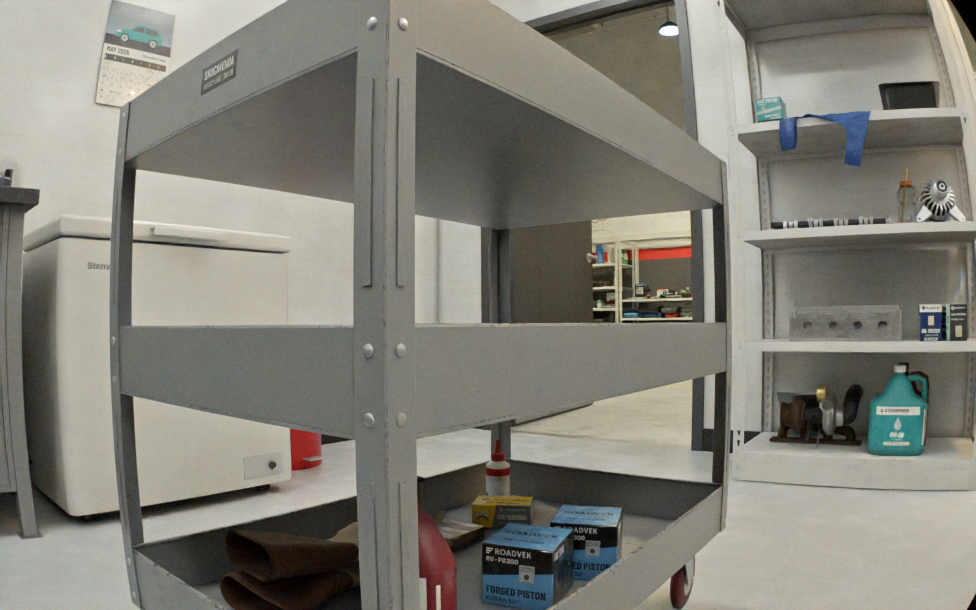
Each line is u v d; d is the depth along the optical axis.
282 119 0.667
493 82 0.590
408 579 0.488
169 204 2.368
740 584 1.243
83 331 1.552
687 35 2.708
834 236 2.065
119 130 0.808
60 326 1.507
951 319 1.744
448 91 0.600
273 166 0.871
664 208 1.218
